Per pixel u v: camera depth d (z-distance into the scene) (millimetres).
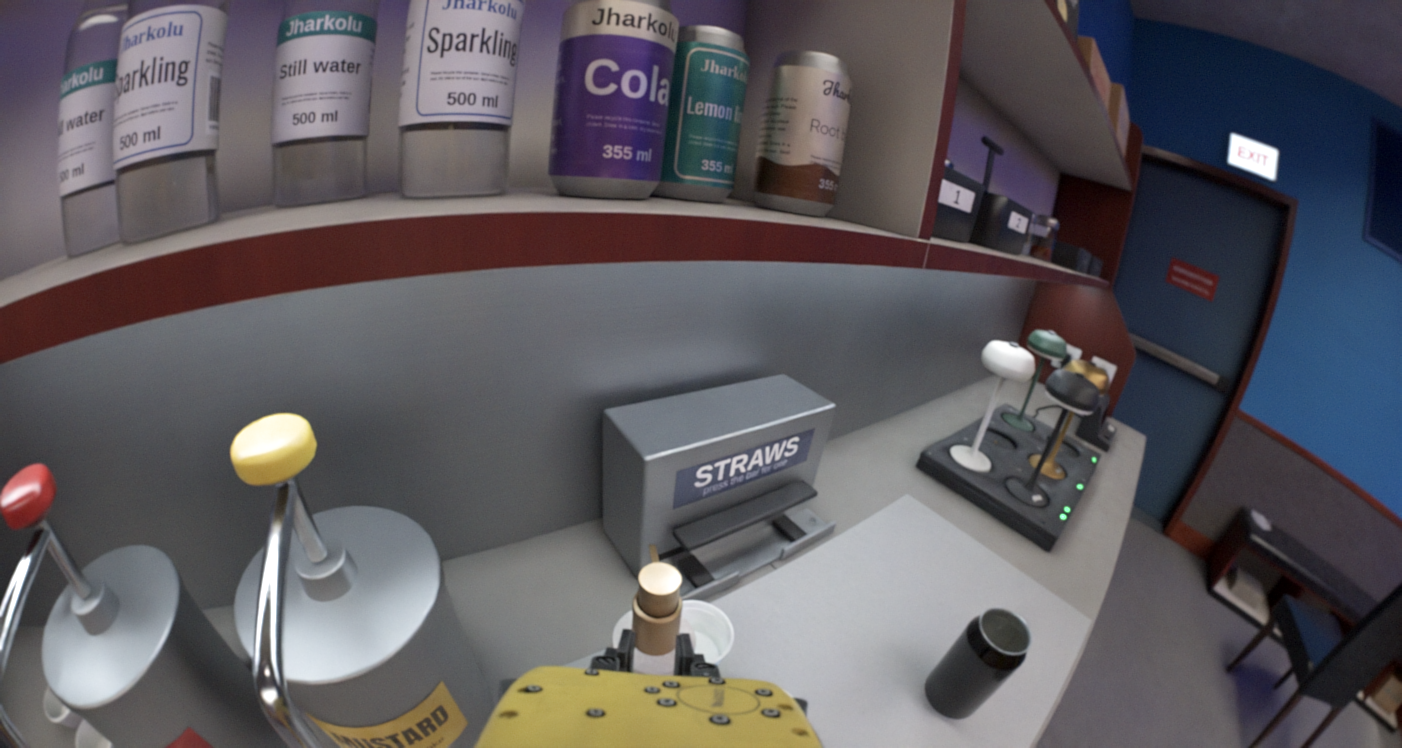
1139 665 1117
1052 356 800
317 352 302
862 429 875
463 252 144
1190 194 1574
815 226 236
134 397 194
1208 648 1077
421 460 398
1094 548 569
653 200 265
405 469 391
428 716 212
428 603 216
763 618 454
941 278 835
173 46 75
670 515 462
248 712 173
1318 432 989
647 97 209
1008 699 349
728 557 528
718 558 525
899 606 477
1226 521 1510
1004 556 559
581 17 183
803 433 539
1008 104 680
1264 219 1197
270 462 151
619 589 470
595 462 529
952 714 328
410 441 385
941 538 593
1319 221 840
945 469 713
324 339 303
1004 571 530
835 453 783
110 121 81
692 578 480
